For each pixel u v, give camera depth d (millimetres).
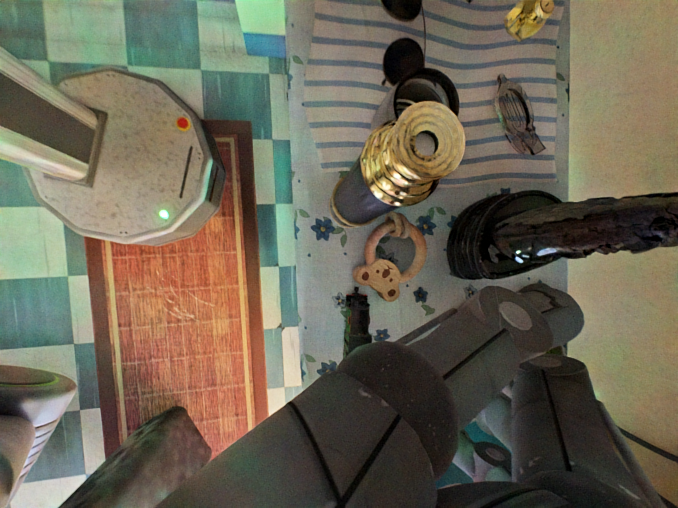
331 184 253
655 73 274
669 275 270
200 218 931
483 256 217
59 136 650
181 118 790
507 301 65
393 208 150
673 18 259
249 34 963
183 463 915
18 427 171
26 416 188
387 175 120
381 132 122
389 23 253
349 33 247
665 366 276
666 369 275
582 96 342
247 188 1083
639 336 296
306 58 244
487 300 64
